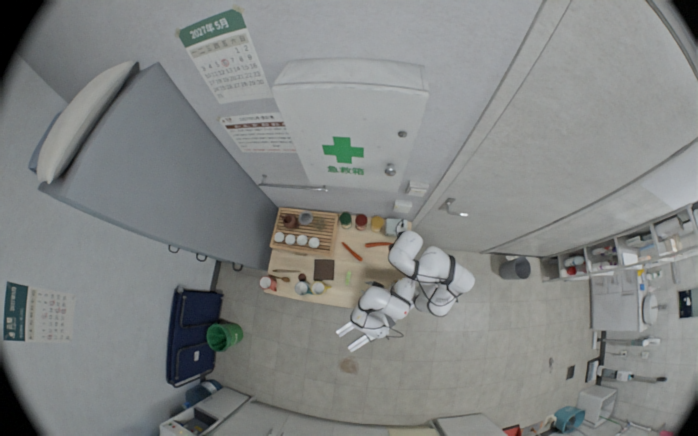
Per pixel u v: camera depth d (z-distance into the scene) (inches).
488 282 70.54
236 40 12.17
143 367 30.70
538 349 58.52
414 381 58.87
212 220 28.17
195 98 18.31
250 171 35.93
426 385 58.03
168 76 14.10
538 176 24.42
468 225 48.46
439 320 66.56
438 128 21.15
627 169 14.70
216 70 14.98
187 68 13.99
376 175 23.84
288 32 12.13
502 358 59.25
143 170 14.61
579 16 4.88
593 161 17.11
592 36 5.48
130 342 28.85
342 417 54.18
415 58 13.70
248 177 37.25
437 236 60.61
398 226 28.23
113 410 15.58
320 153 20.94
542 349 58.23
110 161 10.34
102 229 24.63
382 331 29.95
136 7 5.52
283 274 45.80
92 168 8.51
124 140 11.40
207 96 18.30
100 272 23.65
